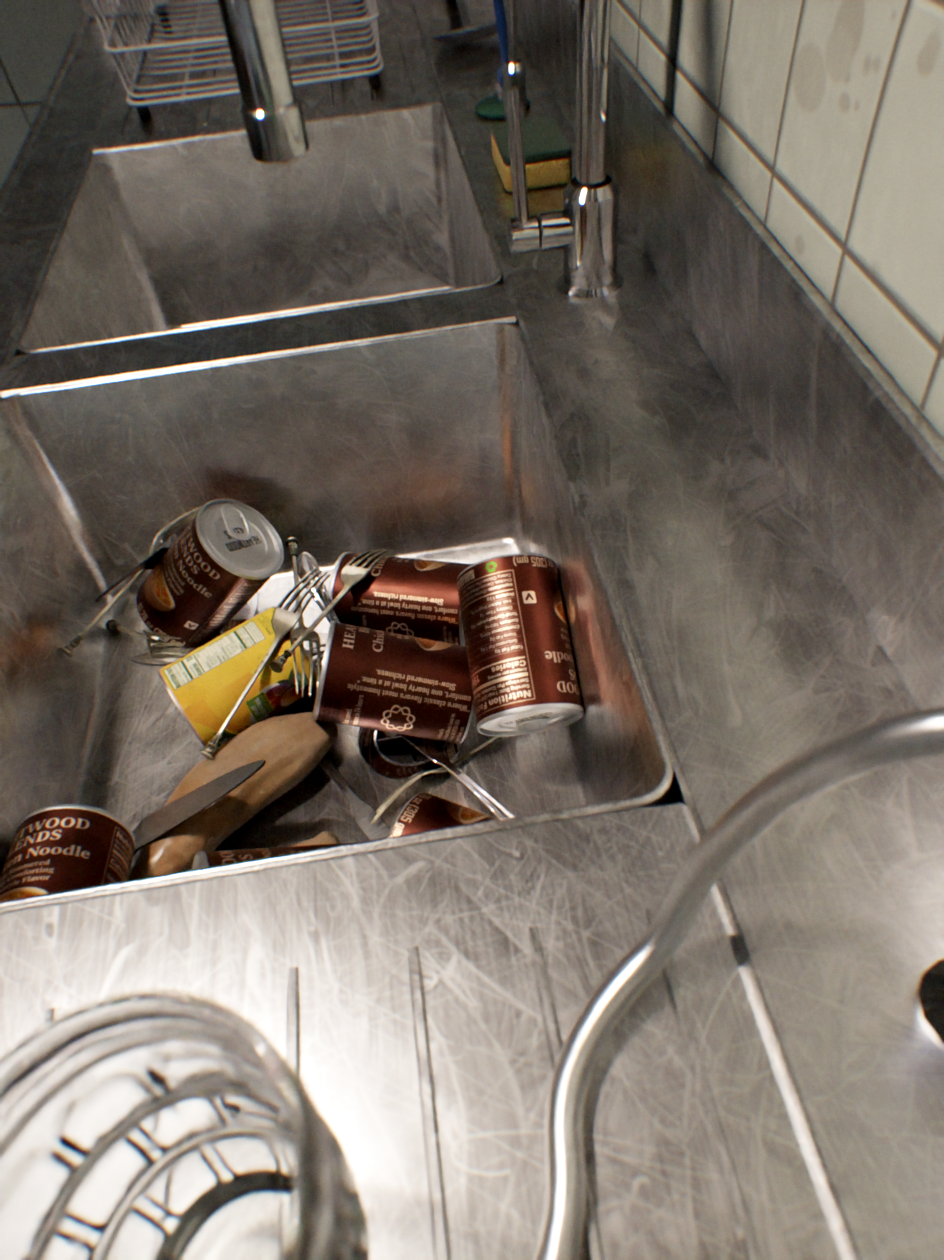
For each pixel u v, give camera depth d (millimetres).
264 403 737
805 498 522
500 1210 313
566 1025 352
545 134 882
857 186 435
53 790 678
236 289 1178
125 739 746
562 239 694
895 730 254
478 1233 309
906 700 440
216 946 387
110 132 1089
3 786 609
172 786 710
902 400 417
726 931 372
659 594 502
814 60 461
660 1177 316
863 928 367
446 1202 316
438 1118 334
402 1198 318
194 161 1067
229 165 1075
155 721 756
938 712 248
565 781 681
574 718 651
